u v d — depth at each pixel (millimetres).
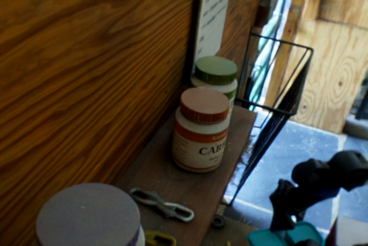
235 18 1168
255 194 2608
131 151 667
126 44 525
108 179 608
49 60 377
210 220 598
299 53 3061
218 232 1223
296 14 2946
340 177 888
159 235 552
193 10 758
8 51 322
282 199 963
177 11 674
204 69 731
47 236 315
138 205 604
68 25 389
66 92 422
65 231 321
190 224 585
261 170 2818
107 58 486
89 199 352
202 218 597
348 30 2840
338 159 896
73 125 457
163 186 644
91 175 545
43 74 375
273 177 2770
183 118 637
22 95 355
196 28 762
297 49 3051
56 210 338
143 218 584
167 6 624
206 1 762
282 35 3068
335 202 2633
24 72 348
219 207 2472
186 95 646
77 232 322
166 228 573
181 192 637
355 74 2986
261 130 1715
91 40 438
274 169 2843
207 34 845
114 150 596
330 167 924
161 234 553
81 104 460
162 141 743
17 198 395
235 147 753
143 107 658
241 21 1276
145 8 548
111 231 326
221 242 1192
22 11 323
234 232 1230
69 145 462
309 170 864
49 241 312
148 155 704
